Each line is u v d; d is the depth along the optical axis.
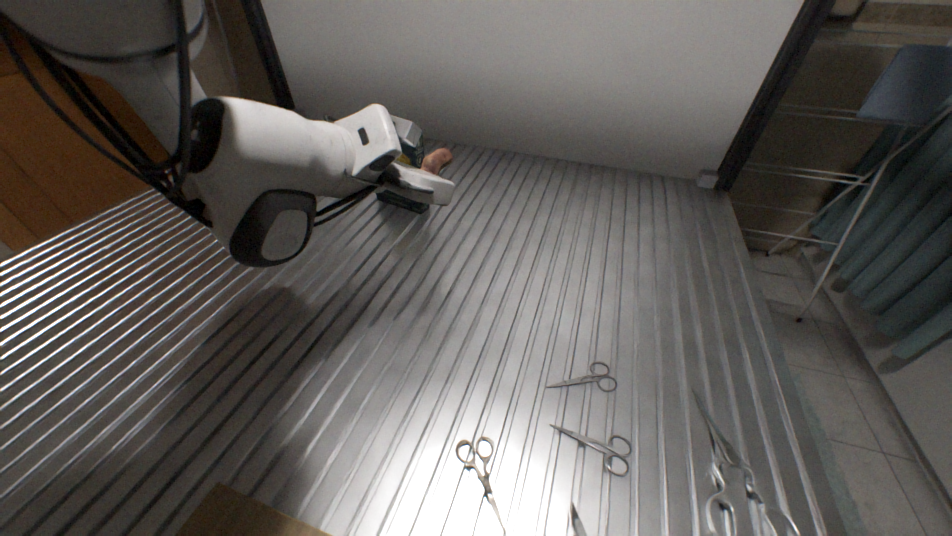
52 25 0.203
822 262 1.726
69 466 0.438
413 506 0.409
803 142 1.600
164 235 0.774
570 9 0.837
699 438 0.470
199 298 0.640
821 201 1.737
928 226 1.192
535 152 1.090
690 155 0.955
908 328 1.222
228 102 0.319
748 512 0.409
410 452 0.452
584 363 0.552
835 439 1.222
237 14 1.947
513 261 0.727
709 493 0.423
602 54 0.873
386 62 1.060
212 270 0.699
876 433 1.239
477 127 1.098
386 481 0.427
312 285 0.668
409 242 0.768
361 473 0.433
